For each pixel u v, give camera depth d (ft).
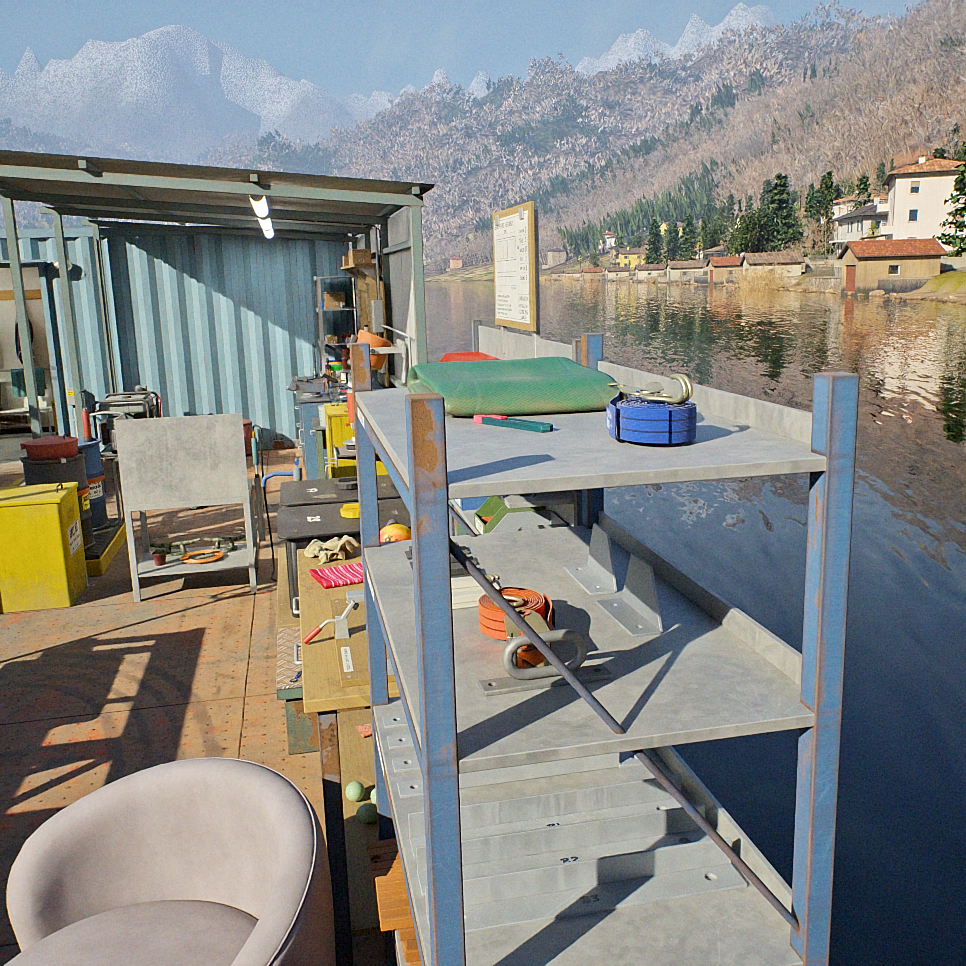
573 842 5.112
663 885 4.792
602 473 3.601
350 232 27.714
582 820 5.383
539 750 3.776
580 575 5.897
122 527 22.413
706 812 5.428
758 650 4.656
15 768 11.951
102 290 31.716
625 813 5.440
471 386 5.223
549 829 5.066
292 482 17.516
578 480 3.583
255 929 5.736
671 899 4.709
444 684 3.626
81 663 15.238
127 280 32.282
